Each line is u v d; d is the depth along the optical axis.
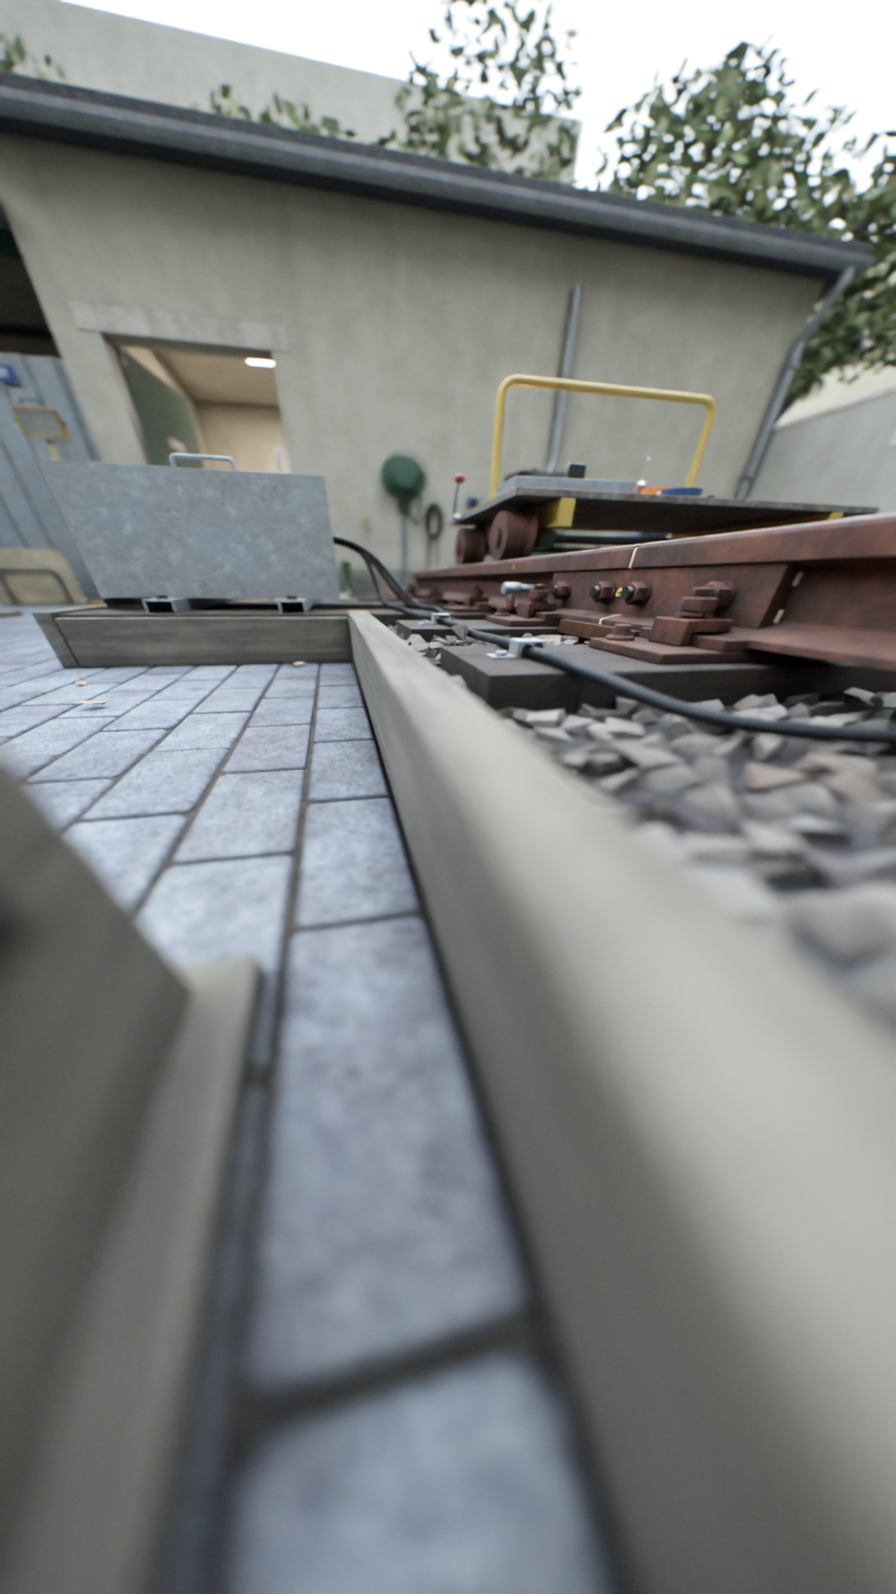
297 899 0.320
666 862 0.120
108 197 2.496
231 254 2.709
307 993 0.241
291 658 1.194
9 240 2.627
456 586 1.753
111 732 0.648
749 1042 0.073
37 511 3.449
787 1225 0.052
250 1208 0.162
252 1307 0.139
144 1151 0.153
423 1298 0.139
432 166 2.537
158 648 1.112
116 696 0.849
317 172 2.448
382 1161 0.172
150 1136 0.158
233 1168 0.163
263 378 4.661
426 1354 0.132
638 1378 0.079
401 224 2.764
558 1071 0.097
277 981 0.253
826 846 0.228
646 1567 0.087
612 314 3.222
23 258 2.698
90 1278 0.122
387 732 0.425
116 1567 0.089
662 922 0.098
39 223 2.506
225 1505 0.110
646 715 0.416
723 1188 0.055
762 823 0.249
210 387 4.896
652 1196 0.066
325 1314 0.136
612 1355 0.089
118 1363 0.112
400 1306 0.137
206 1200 0.142
